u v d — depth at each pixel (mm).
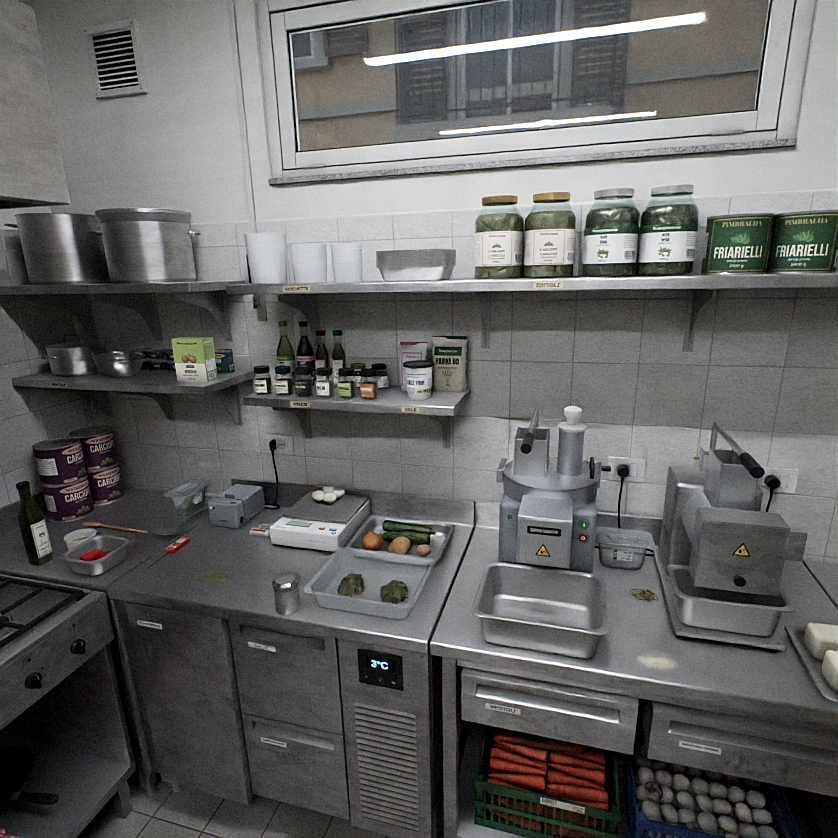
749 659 1302
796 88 1431
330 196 1848
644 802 1546
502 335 1813
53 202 1310
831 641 1264
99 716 1825
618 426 1790
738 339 1622
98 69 1944
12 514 2057
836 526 1692
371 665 1480
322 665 1537
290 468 2196
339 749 1612
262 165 1883
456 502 1998
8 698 1393
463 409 1923
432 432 1980
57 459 2059
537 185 1662
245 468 2259
